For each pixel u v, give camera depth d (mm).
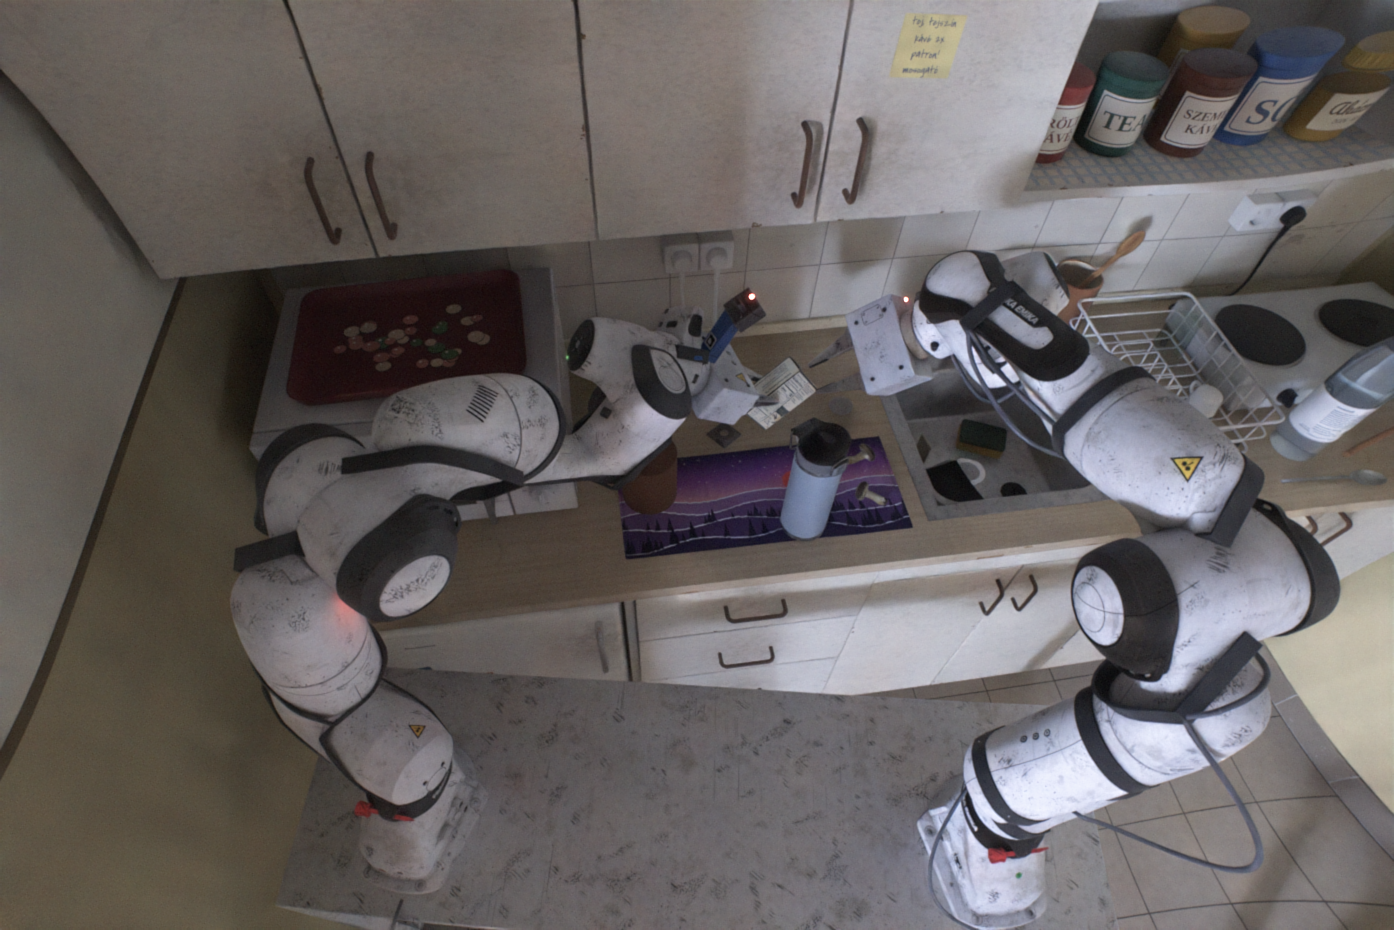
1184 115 1099
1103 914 1071
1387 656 1773
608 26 813
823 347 1625
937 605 1569
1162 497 630
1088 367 719
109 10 739
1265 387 1480
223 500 1167
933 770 1195
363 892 1086
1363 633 1811
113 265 938
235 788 1093
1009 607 1633
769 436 1482
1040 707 1254
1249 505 616
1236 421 1513
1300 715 1988
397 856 1054
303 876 1096
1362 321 1567
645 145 933
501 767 1194
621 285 1495
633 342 965
